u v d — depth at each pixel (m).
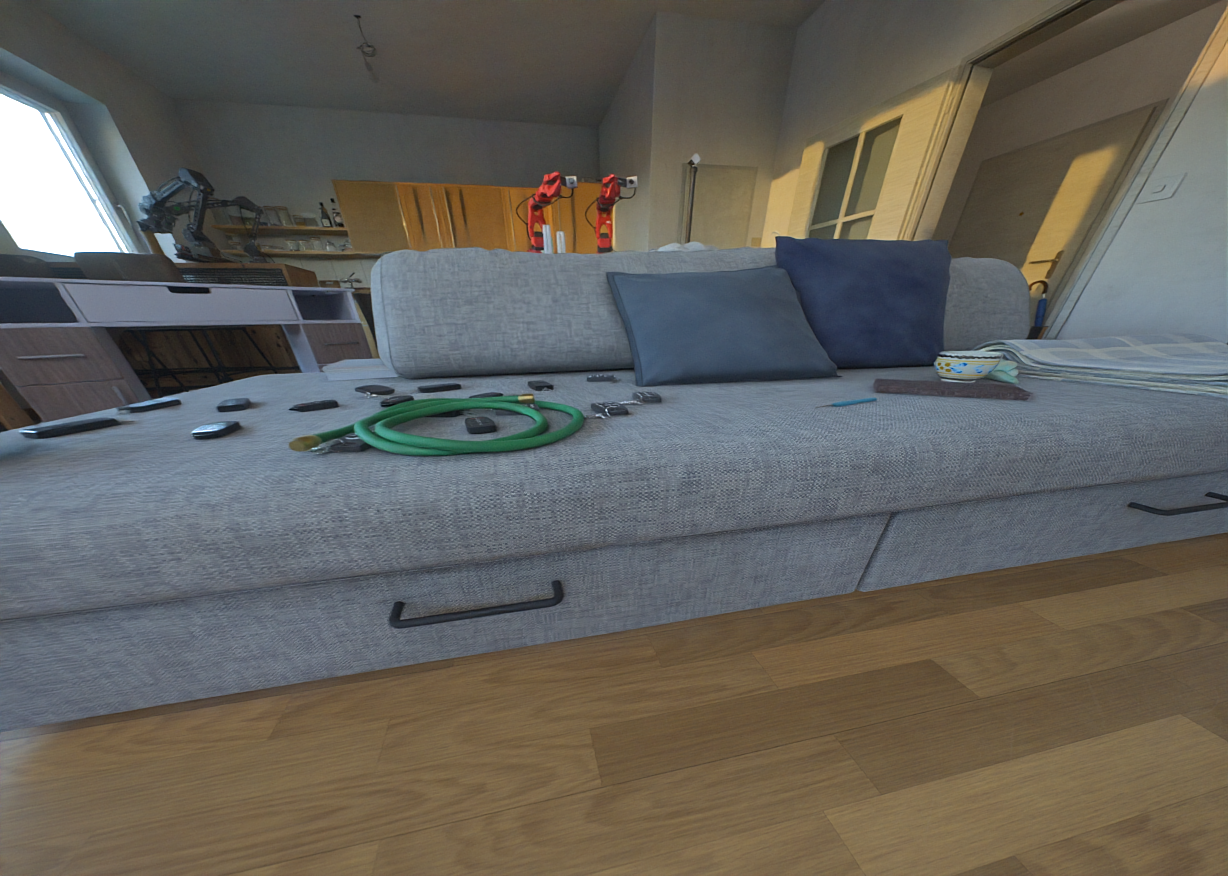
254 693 0.523
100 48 2.864
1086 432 0.482
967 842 0.362
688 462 0.392
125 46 2.849
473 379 0.916
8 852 0.368
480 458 0.380
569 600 0.503
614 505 0.384
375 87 3.398
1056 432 0.476
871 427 0.460
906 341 0.903
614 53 3.023
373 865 0.355
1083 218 2.729
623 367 1.009
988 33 1.792
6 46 2.287
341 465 0.368
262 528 0.326
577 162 4.292
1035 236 2.982
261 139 3.733
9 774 0.433
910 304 0.883
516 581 0.468
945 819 0.379
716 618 0.639
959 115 1.965
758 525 0.447
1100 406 0.538
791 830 0.373
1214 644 0.571
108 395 1.327
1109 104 2.566
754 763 0.430
